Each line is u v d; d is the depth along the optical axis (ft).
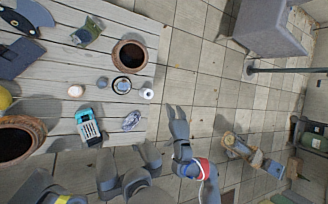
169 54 5.061
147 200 1.828
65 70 1.767
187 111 5.706
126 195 2.163
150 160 2.591
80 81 1.854
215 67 6.214
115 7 1.968
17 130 1.623
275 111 9.171
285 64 9.189
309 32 10.276
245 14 4.854
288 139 10.464
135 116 2.126
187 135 1.806
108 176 2.267
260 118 8.403
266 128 8.833
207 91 6.128
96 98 1.965
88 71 1.886
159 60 4.897
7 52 1.501
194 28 5.473
